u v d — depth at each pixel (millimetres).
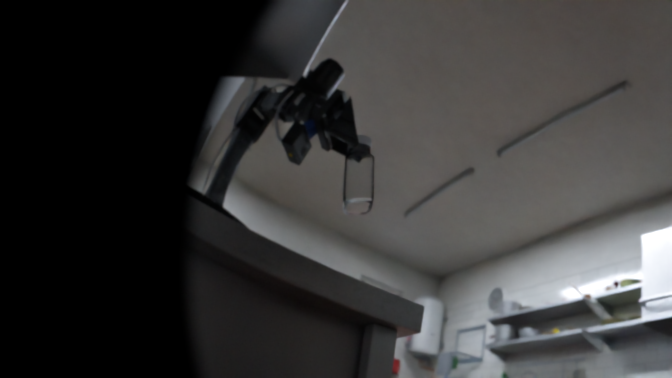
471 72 2381
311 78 517
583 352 3656
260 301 356
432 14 1896
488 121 2835
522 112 2777
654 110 2799
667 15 2060
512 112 2770
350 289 427
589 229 4154
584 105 2708
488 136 2989
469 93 2554
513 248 4744
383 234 4358
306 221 3836
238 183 2945
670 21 2100
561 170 3430
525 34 2148
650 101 2718
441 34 2051
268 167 2896
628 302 3533
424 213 3978
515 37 2161
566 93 2633
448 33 2054
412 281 5152
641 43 2256
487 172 3411
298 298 399
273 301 375
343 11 1675
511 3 1925
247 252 302
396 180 3412
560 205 3928
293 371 381
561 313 3825
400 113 2635
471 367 4478
